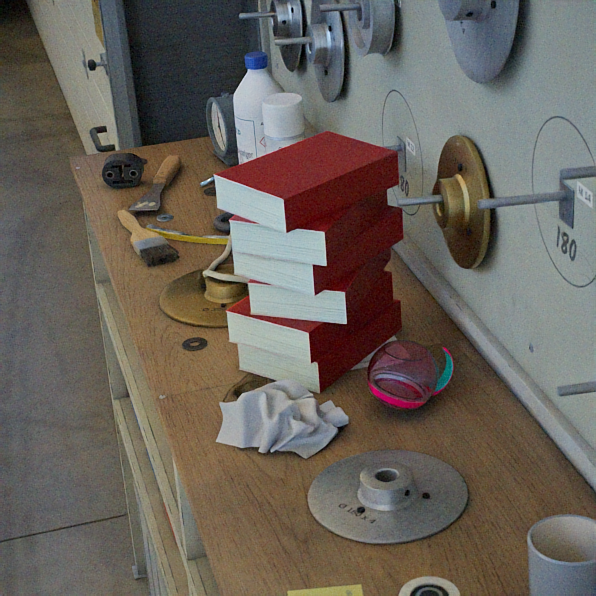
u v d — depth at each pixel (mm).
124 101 2786
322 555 1506
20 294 4354
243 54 2873
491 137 1598
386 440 1699
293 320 1799
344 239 1767
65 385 3823
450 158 1707
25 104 6034
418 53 1799
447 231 1746
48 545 3175
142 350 1948
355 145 1839
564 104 1388
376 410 1763
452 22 1604
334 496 1595
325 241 1714
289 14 2383
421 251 1937
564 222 1439
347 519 1554
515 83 1501
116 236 2308
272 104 2213
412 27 1805
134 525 2992
